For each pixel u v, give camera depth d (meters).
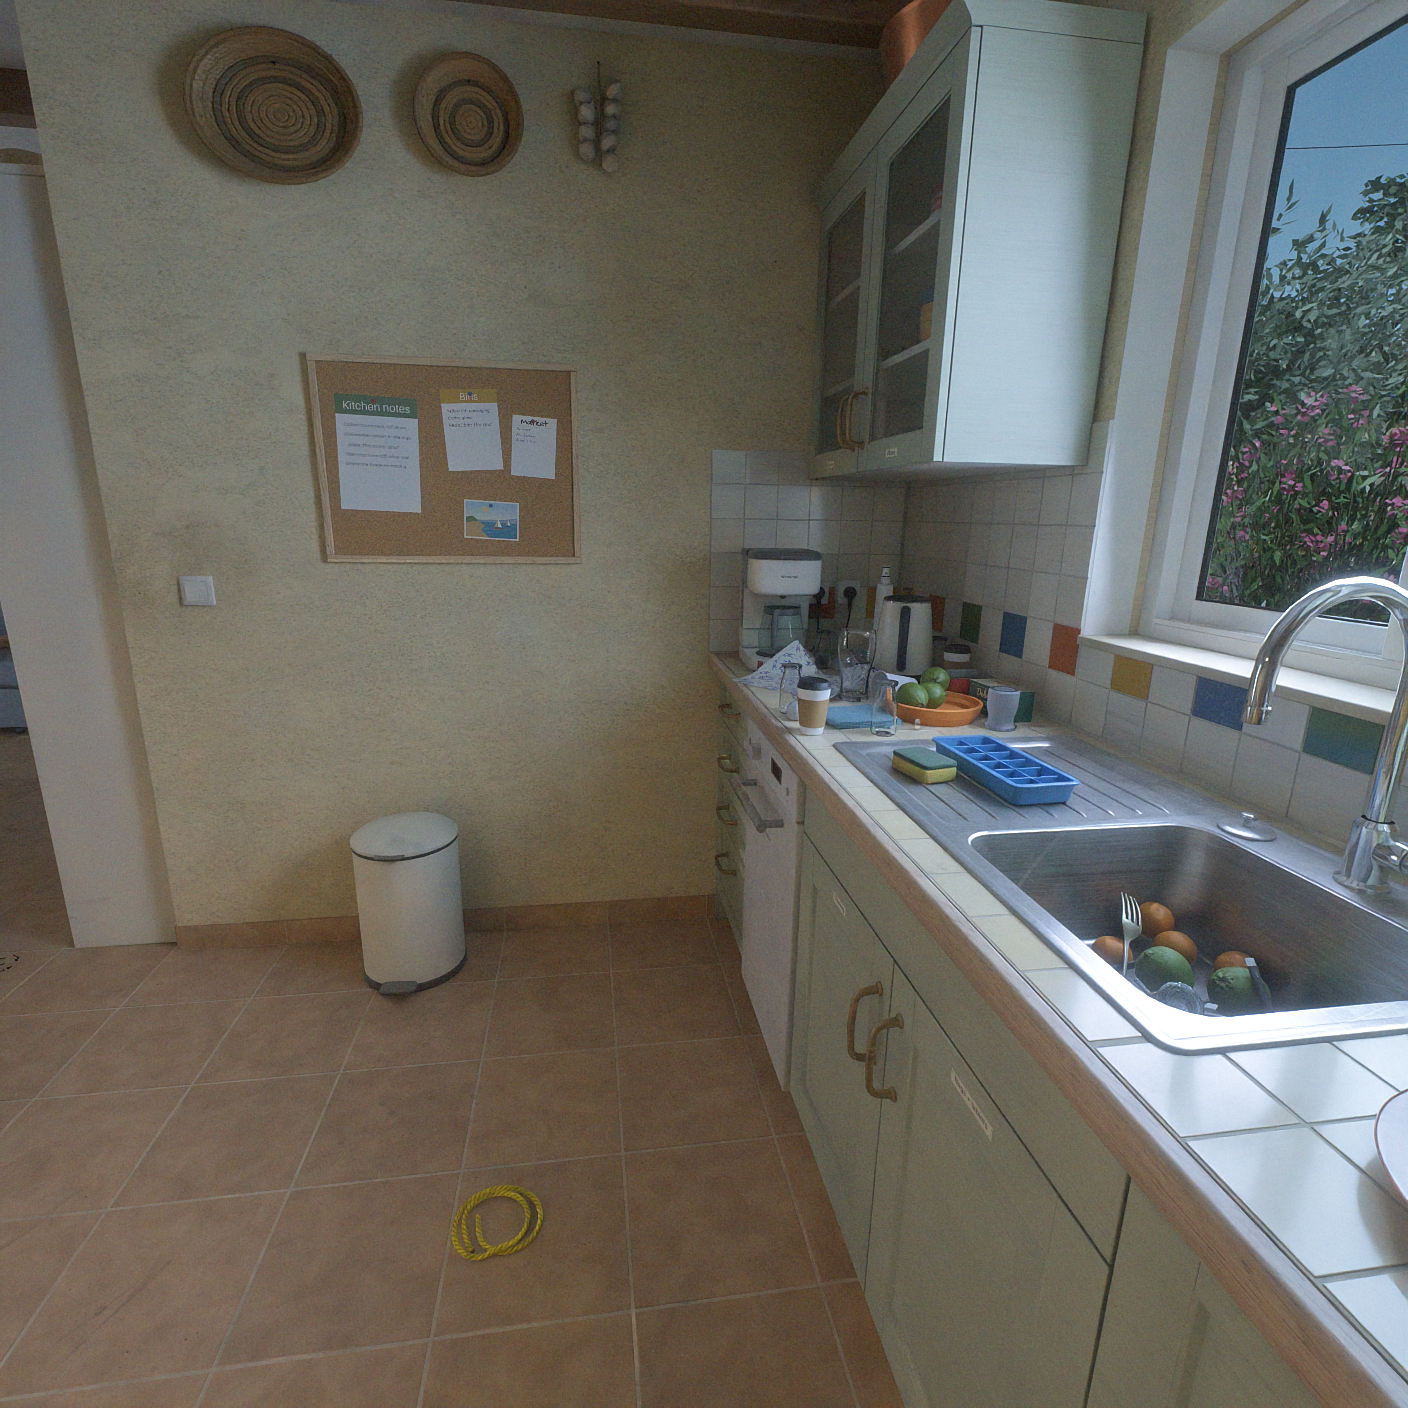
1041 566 1.644
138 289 1.889
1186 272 1.372
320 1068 1.840
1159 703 1.314
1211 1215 0.469
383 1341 1.238
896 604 1.876
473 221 1.960
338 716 2.222
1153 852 1.071
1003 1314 0.790
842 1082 1.286
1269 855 0.965
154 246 1.872
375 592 2.151
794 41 1.926
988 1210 0.816
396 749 2.271
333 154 1.865
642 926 2.497
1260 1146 0.517
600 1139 1.645
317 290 1.946
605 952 2.346
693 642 2.325
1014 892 0.858
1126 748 1.397
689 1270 1.362
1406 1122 0.509
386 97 1.867
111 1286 1.318
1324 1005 0.878
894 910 1.047
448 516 2.118
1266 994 0.875
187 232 1.875
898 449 1.597
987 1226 0.819
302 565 2.105
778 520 2.263
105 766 2.202
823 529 2.290
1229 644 1.320
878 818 1.070
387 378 2.010
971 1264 0.856
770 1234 1.433
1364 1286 0.423
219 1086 1.778
